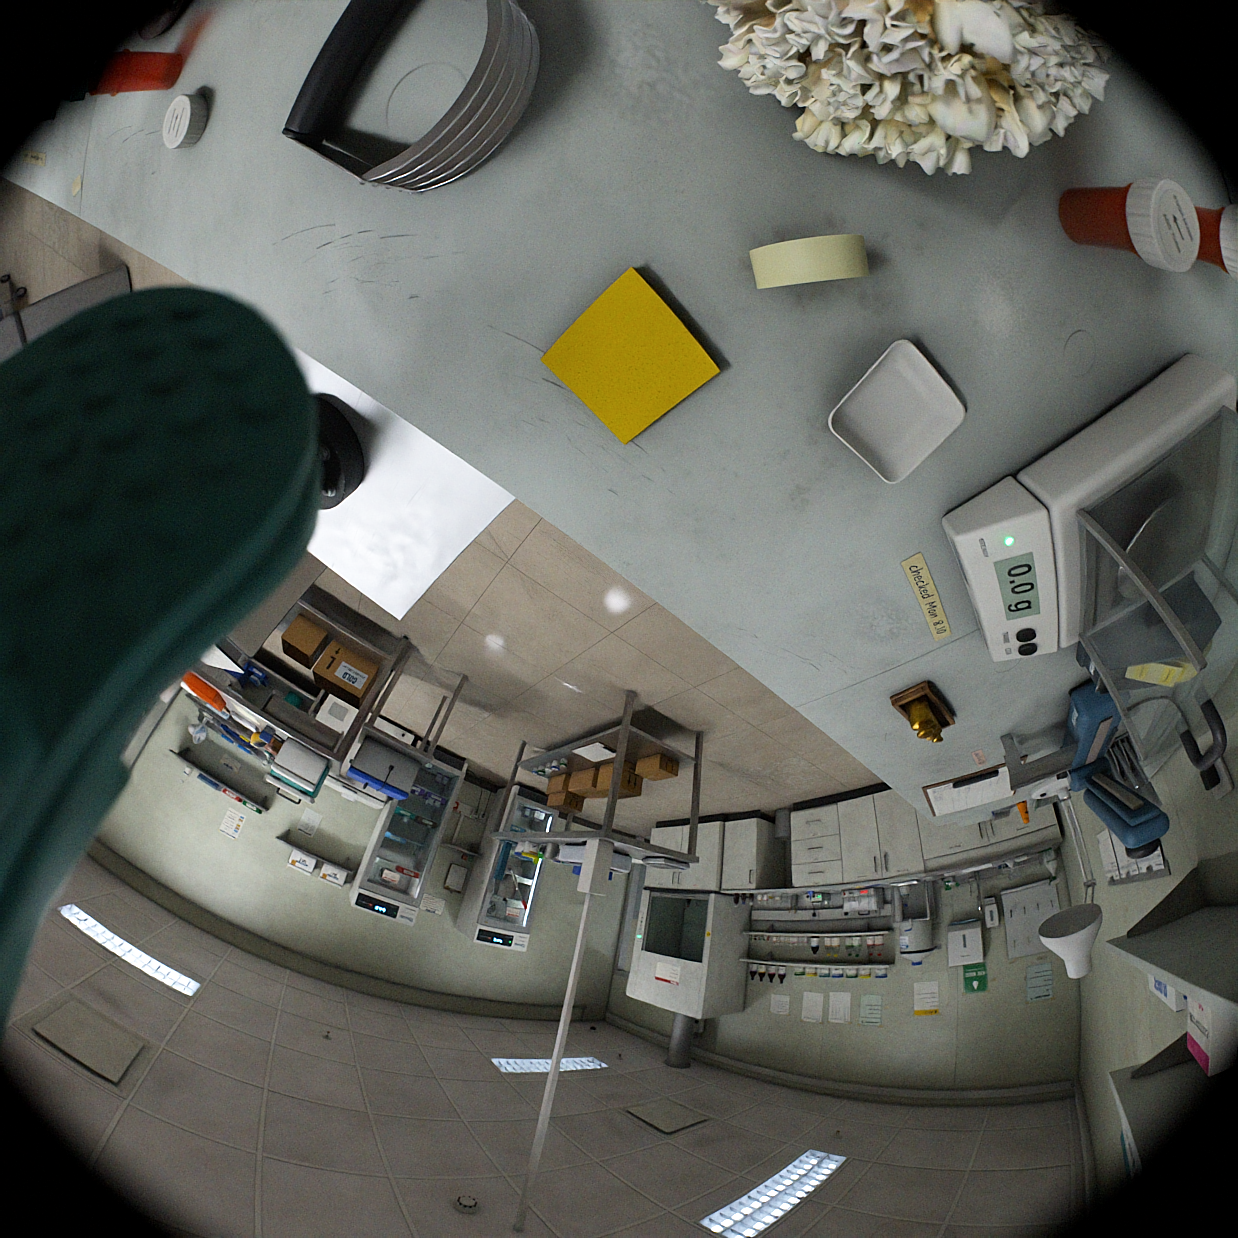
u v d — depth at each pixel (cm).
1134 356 7.8
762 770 278.5
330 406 38.0
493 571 163.0
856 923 252.0
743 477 24.0
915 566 25.7
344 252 14.7
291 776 145.1
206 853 211.1
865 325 15.1
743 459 23.1
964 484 19.8
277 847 264.0
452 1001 286.7
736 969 290.7
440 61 6.0
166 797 204.3
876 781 272.9
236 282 14.7
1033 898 146.5
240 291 15.4
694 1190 66.6
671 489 25.8
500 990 323.4
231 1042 77.1
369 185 11.5
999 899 169.2
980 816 119.0
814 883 262.8
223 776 256.1
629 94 8.2
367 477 46.9
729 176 11.0
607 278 16.2
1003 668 31.8
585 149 10.8
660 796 365.8
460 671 238.2
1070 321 9.3
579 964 128.6
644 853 179.9
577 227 14.1
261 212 11.1
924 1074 117.2
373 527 54.2
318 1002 180.5
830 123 6.6
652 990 294.3
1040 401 13.7
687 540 28.8
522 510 136.0
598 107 8.9
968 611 27.6
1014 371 13.3
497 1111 126.7
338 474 41.7
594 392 20.5
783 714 210.8
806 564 28.2
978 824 183.3
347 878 295.7
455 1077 155.1
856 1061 162.5
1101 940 57.6
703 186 11.7
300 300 16.8
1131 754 33.6
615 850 186.4
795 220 12.0
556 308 17.8
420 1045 185.1
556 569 155.9
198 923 171.8
